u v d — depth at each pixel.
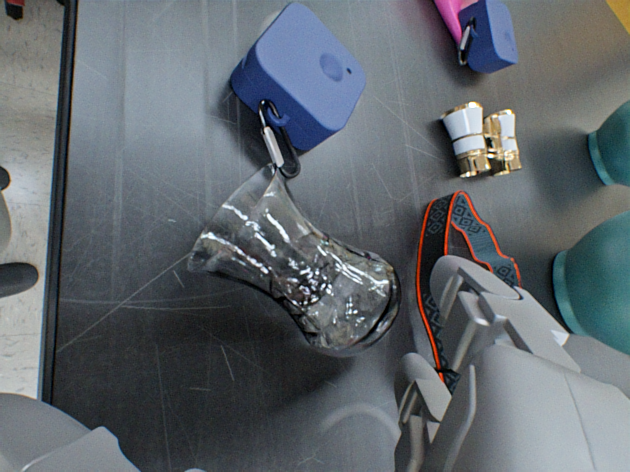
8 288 0.799
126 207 0.154
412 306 0.248
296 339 0.189
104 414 0.134
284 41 0.191
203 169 0.179
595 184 0.575
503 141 0.347
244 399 0.166
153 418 0.143
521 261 0.361
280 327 0.185
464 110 0.303
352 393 0.203
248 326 0.175
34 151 0.909
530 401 0.070
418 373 0.176
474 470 0.061
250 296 0.179
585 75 0.697
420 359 0.189
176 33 0.187
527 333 0.102
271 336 0.181
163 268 0.158
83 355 0.134
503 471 0.058
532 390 0.072
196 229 0.170
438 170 0.306
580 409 0.070
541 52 0.558
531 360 0.082
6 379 0.786
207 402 0.156
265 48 0.182
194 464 0.148
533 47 0.539
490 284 0.137
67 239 0.139
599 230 0.362
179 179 0.171
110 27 0.167
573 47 0.689
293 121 0.200
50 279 0.133
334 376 0.198
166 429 0.145
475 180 0.340
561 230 0.444
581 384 0.077
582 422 0.066
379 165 0.260
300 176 0.215
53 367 0.129
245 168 0.194
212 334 0.164
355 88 0.218
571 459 0.059
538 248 0.392
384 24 0.307
